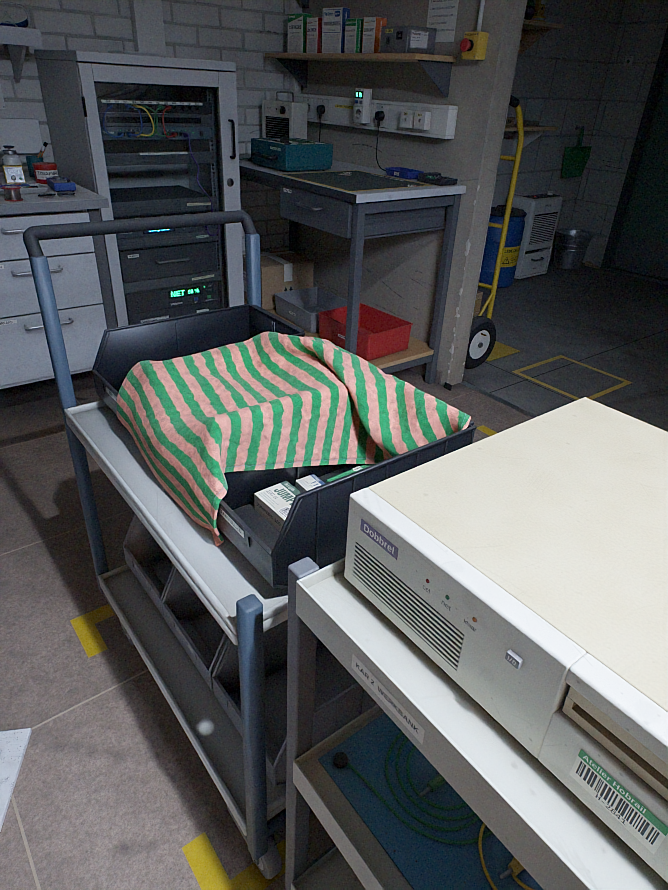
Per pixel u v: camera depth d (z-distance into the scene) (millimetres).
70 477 2046
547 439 657
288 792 796
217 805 1151
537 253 4393
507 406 2647
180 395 975
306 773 738
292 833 829
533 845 407
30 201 1974
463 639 478
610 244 4724
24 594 1586
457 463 607
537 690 427
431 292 2704
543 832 415
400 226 2337
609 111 4473
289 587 615
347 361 1007
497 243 4045
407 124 2441
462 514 535
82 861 1064
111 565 1691
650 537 519
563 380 2912
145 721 1291
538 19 3512
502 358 3119
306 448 964
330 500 758
